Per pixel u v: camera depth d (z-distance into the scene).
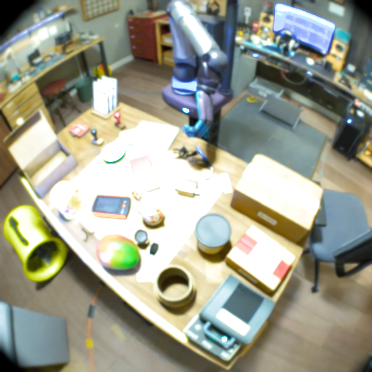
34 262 1.276
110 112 0.958
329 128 2.247
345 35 1.325
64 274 1.380
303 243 0.645
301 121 2.274
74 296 1.300
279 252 0.574
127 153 0.833
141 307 0.547
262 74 2.563
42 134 0.744
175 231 0.670
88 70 2.495
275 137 2.109
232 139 2.075
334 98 2.143
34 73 1.541
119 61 2.921
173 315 0.538
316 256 1.026
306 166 1.922
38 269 1.246
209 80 0.587
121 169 0.792
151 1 2.431
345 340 1.083
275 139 2.093
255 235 0.602
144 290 0.574
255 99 2.453
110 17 2.231
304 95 2.403
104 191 0.742
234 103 2.390
